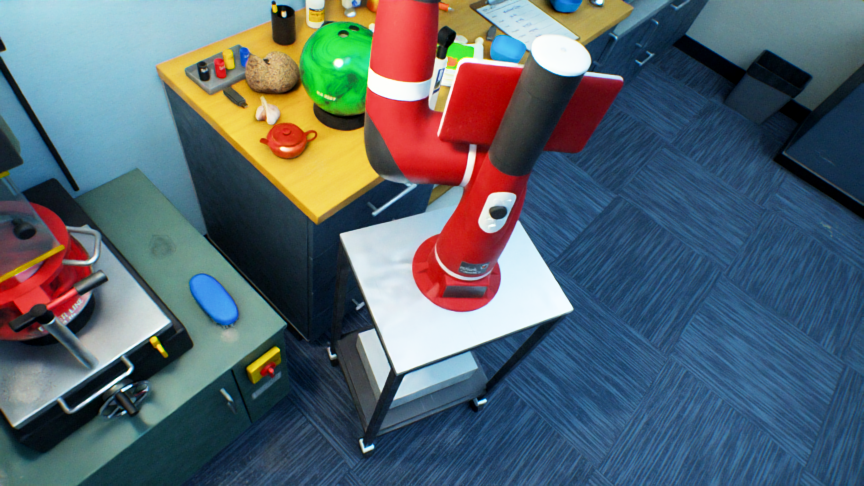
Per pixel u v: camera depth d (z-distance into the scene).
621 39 2.144
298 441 1.689
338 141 1.251
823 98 3.091
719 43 3.309
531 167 0.838
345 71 1.111
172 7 1.234
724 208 2.681
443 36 1.149
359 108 1.185
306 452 1.675
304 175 1.174
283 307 1.756
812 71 3.054
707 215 2.629
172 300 1.243
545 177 2.577
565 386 1.964
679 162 2.825
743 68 3.295
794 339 2.283
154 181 1.569
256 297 1.285
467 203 0.963
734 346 2.205
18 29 1.022
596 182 2.621
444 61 1.207
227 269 1.314
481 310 1.136
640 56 2.681
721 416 2.009
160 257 1.300
